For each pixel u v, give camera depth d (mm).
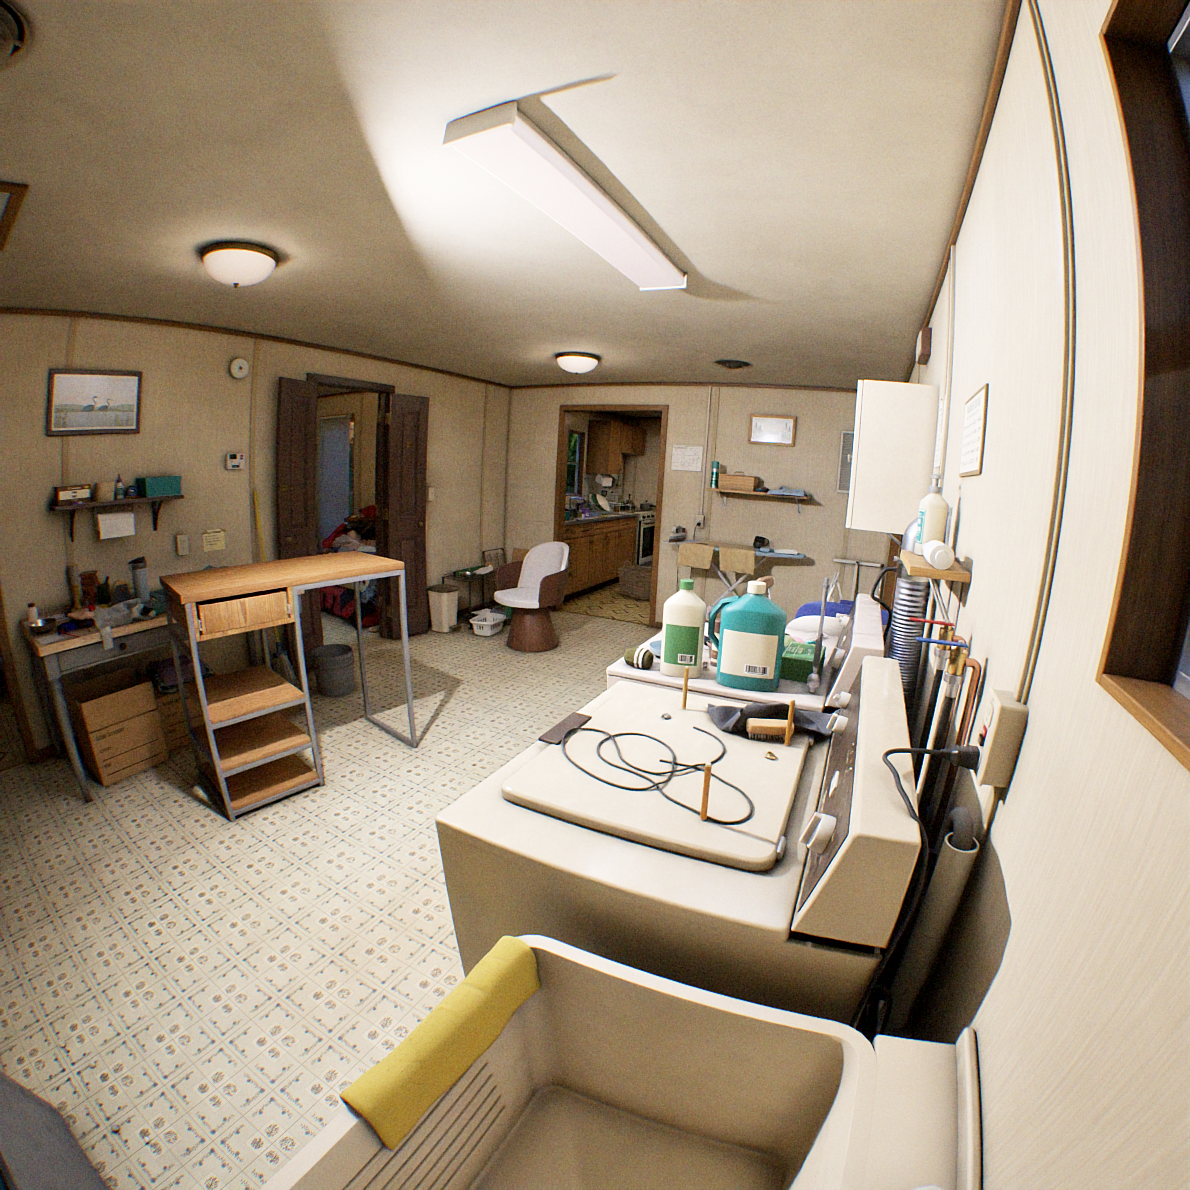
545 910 710
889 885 537
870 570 4515
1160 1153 124
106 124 539
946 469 1530
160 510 2290
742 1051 534
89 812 1452
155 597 2153
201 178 937
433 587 4495
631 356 3752
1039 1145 234
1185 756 252
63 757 1704
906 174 1121
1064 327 517
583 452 6961
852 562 4516
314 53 622
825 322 2555
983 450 1011
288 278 1855
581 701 3423
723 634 1375
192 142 765
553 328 3011
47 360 1461
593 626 5122
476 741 2767
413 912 1535
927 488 1879
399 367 3882
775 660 1355
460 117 956
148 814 1598
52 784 1492
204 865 1457
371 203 1330
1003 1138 287
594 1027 600
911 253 1598
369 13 557
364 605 4425
